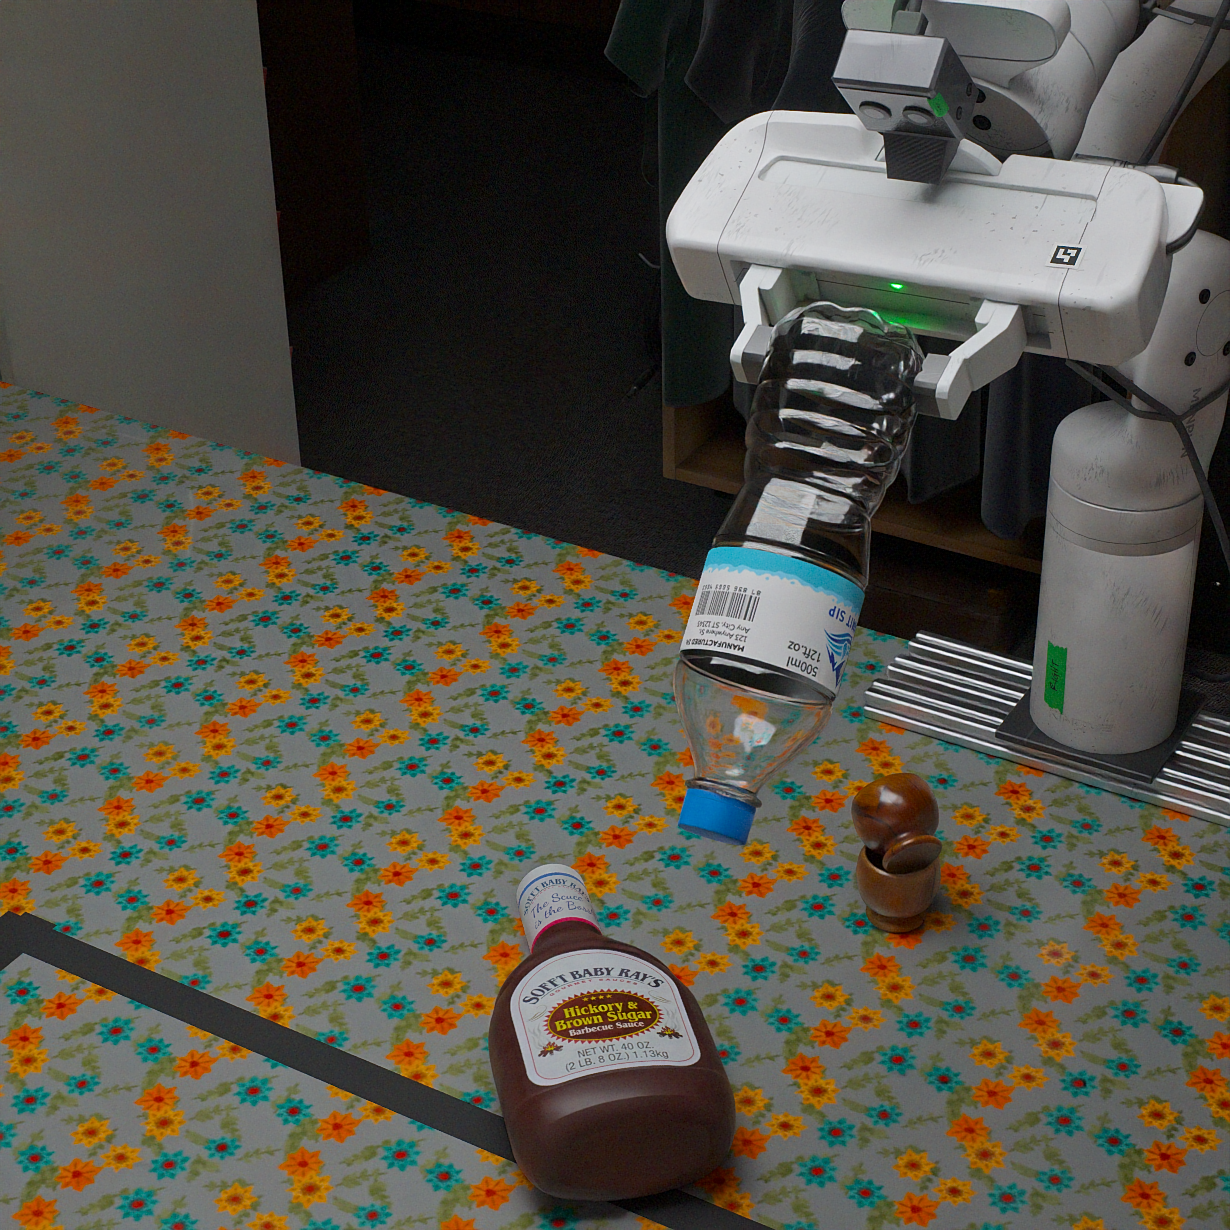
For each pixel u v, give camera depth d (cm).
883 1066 128.9
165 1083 128.8
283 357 280.5
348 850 145.8
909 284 92.2
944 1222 119.2
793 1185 121.6
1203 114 264.3
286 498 183.0
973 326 93.3
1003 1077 127.9
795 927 138.9
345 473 371.3
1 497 184.1
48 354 244.5
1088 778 149.6
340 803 149.9
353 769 153.0
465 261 438.7
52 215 239.7
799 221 95.4
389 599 170.3
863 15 94.9
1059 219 91.8
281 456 285.3
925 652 160.1
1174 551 141.2
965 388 90.3
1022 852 144.4
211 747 155.3
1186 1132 124.1
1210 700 314.3
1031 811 147.8
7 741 156.3
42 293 241.4
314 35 410.9
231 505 182.3
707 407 314.4
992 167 93.9
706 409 314.3
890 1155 123.2
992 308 90.6
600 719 157.2
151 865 144.9
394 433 382.2
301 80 411.0
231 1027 132.5
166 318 259.7
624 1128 117.3
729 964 136.2
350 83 423.7
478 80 520.9
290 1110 126.9
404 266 437.4
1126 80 130.7
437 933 139.0
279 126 409.0
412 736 155.9
